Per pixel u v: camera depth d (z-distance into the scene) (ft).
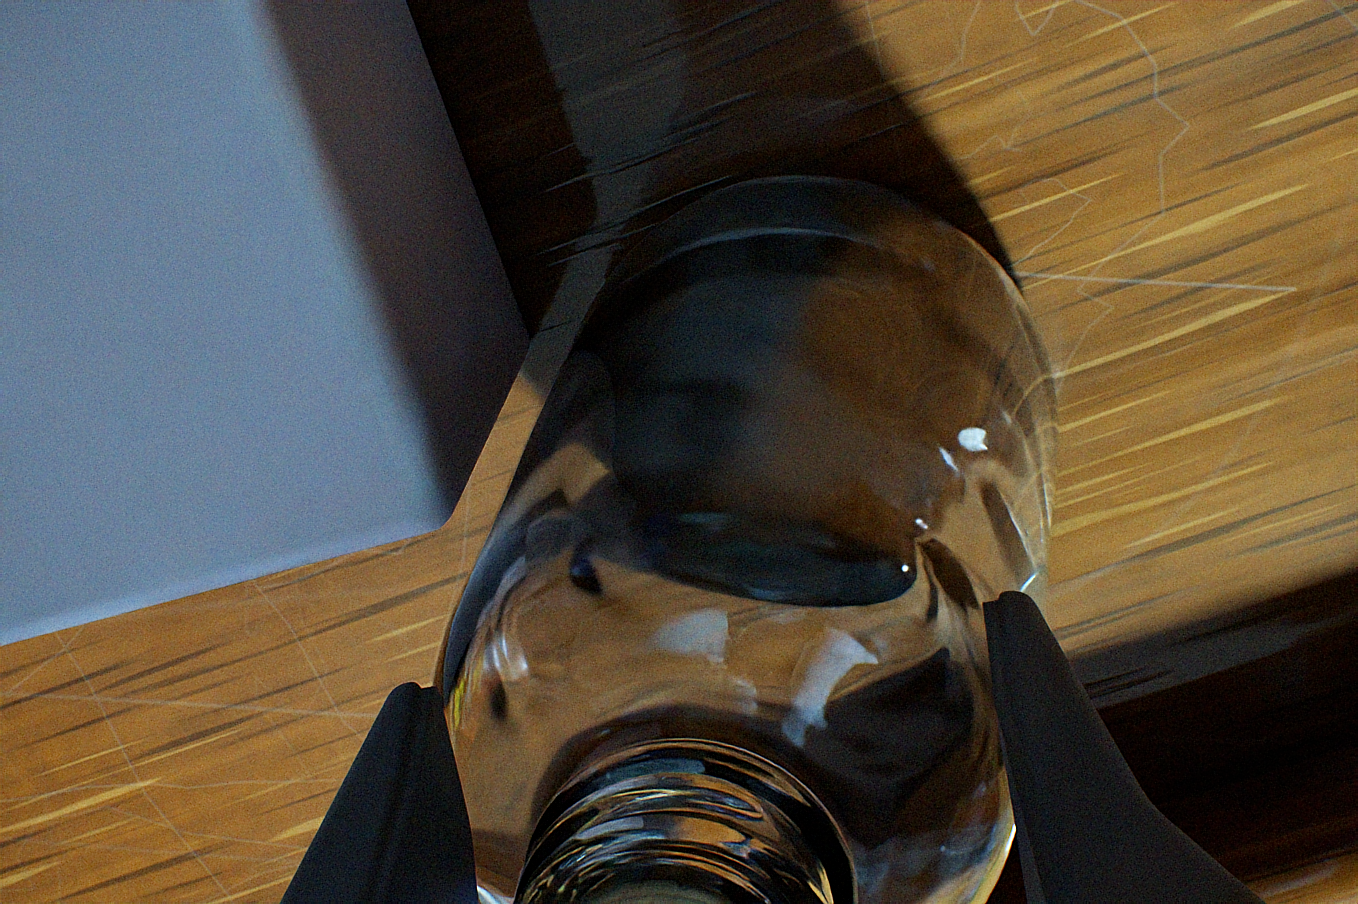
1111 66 0.918
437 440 0.866
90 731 1.037
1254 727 0.984
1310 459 0.952
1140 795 0.648
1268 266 0.933
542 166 0.950
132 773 1.040
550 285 0.963
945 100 0.928
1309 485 0.955
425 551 0.999
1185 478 0.959
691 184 0.946
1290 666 0.976
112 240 0.844
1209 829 0.957
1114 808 0.645
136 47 0.824
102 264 0.847
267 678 1.022
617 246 0.956
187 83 0.826
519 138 0.948
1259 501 0.959
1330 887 0.928
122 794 1.043
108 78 0.828
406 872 0.684
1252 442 0.952
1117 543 0.969
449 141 0.938
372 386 0.850
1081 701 0.683
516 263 0.962
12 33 0.827
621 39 0.934
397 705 0.732
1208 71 0.915
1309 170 0.922
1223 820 0.958
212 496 0.866
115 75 0.828
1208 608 0.973
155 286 0.847
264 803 1.038
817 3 0.923
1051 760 0.664
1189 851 0.627
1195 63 0.915
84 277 0.849
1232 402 0.949
